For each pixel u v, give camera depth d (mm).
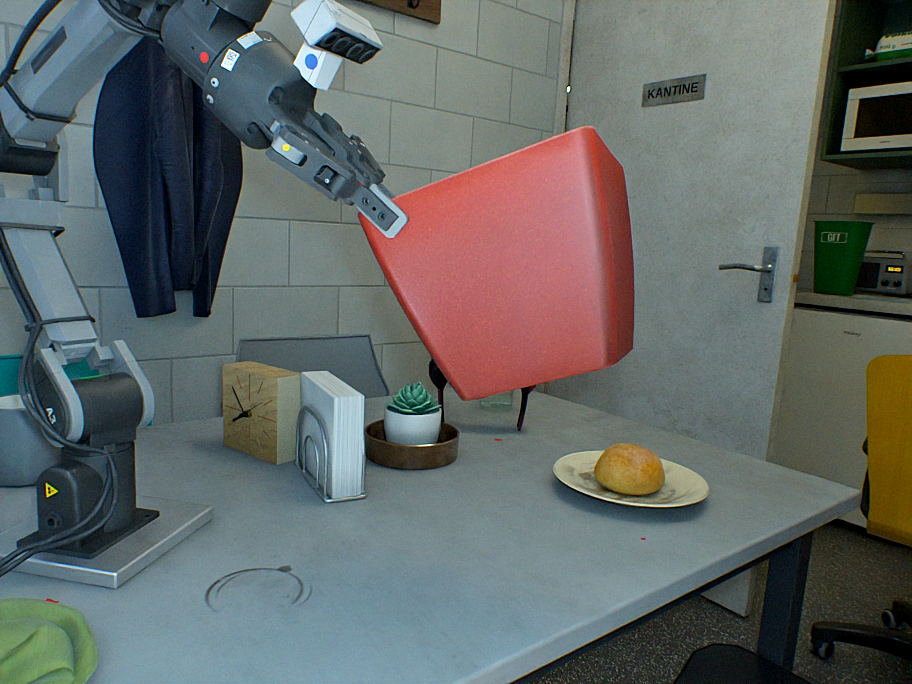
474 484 869
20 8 1364
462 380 521
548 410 1267
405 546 687
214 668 483
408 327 2094
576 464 926
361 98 1867
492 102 2154
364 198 491
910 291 2749
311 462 860
